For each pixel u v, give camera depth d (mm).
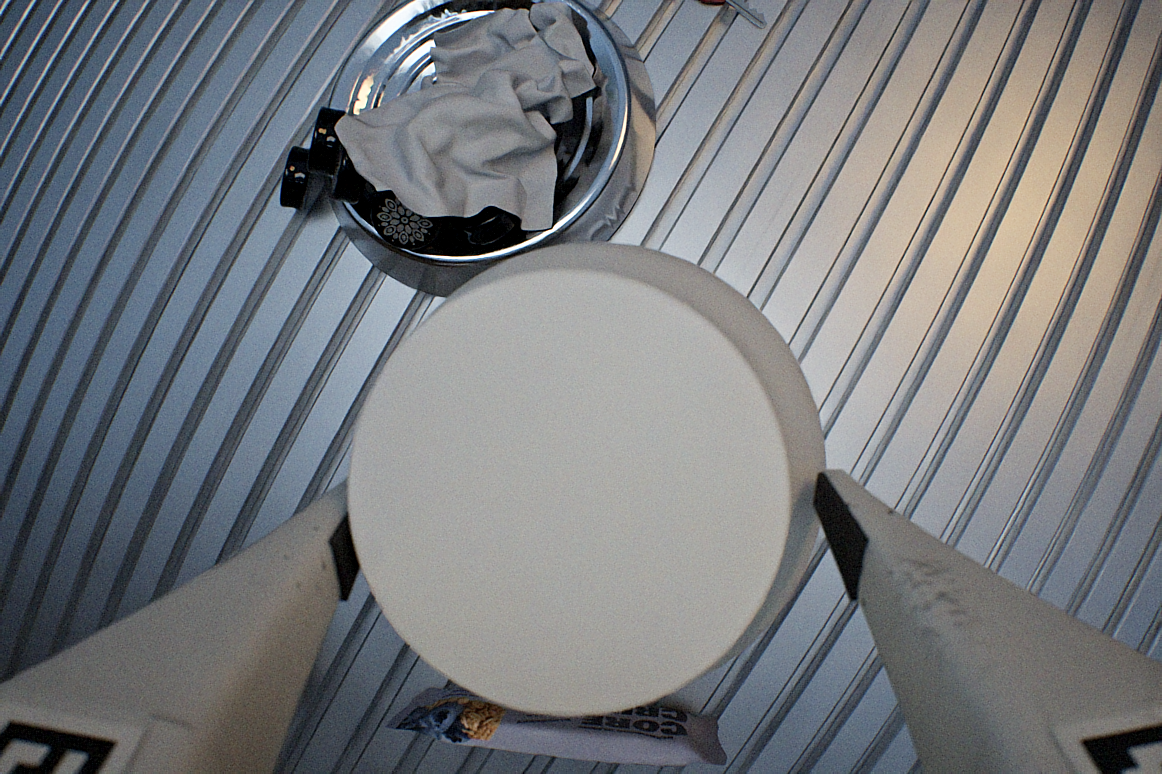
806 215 398
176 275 427
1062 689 64
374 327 405
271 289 412
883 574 93
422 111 333
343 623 397
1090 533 361
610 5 416
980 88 381
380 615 395
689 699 378
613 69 369
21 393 428
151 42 434
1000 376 372
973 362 374
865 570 99
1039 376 372
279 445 412
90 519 417
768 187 389
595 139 373
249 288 414
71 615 427
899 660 85
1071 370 368
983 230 388
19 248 436
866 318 381
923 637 79
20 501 424
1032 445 368
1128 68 372
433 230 355
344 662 408
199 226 424
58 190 435
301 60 426
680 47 398
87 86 438
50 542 420
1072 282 382
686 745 326
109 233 427
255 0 430
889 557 94
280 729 78
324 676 397
